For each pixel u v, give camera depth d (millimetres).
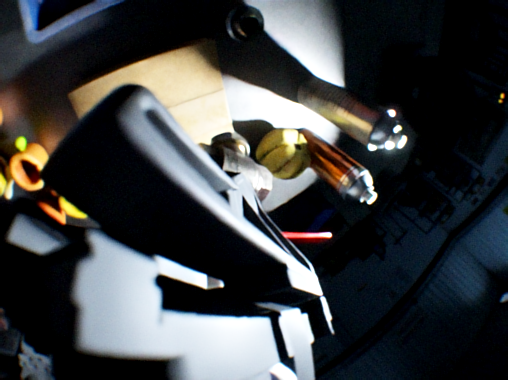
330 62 363
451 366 1819
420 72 1823
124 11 154
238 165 134
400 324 3340
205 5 202
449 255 4276
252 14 217
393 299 3916
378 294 4146
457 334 2464
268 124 365
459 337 2358
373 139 256
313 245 3972
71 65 146
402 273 4379
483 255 3537
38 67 117
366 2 1336
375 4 1395
